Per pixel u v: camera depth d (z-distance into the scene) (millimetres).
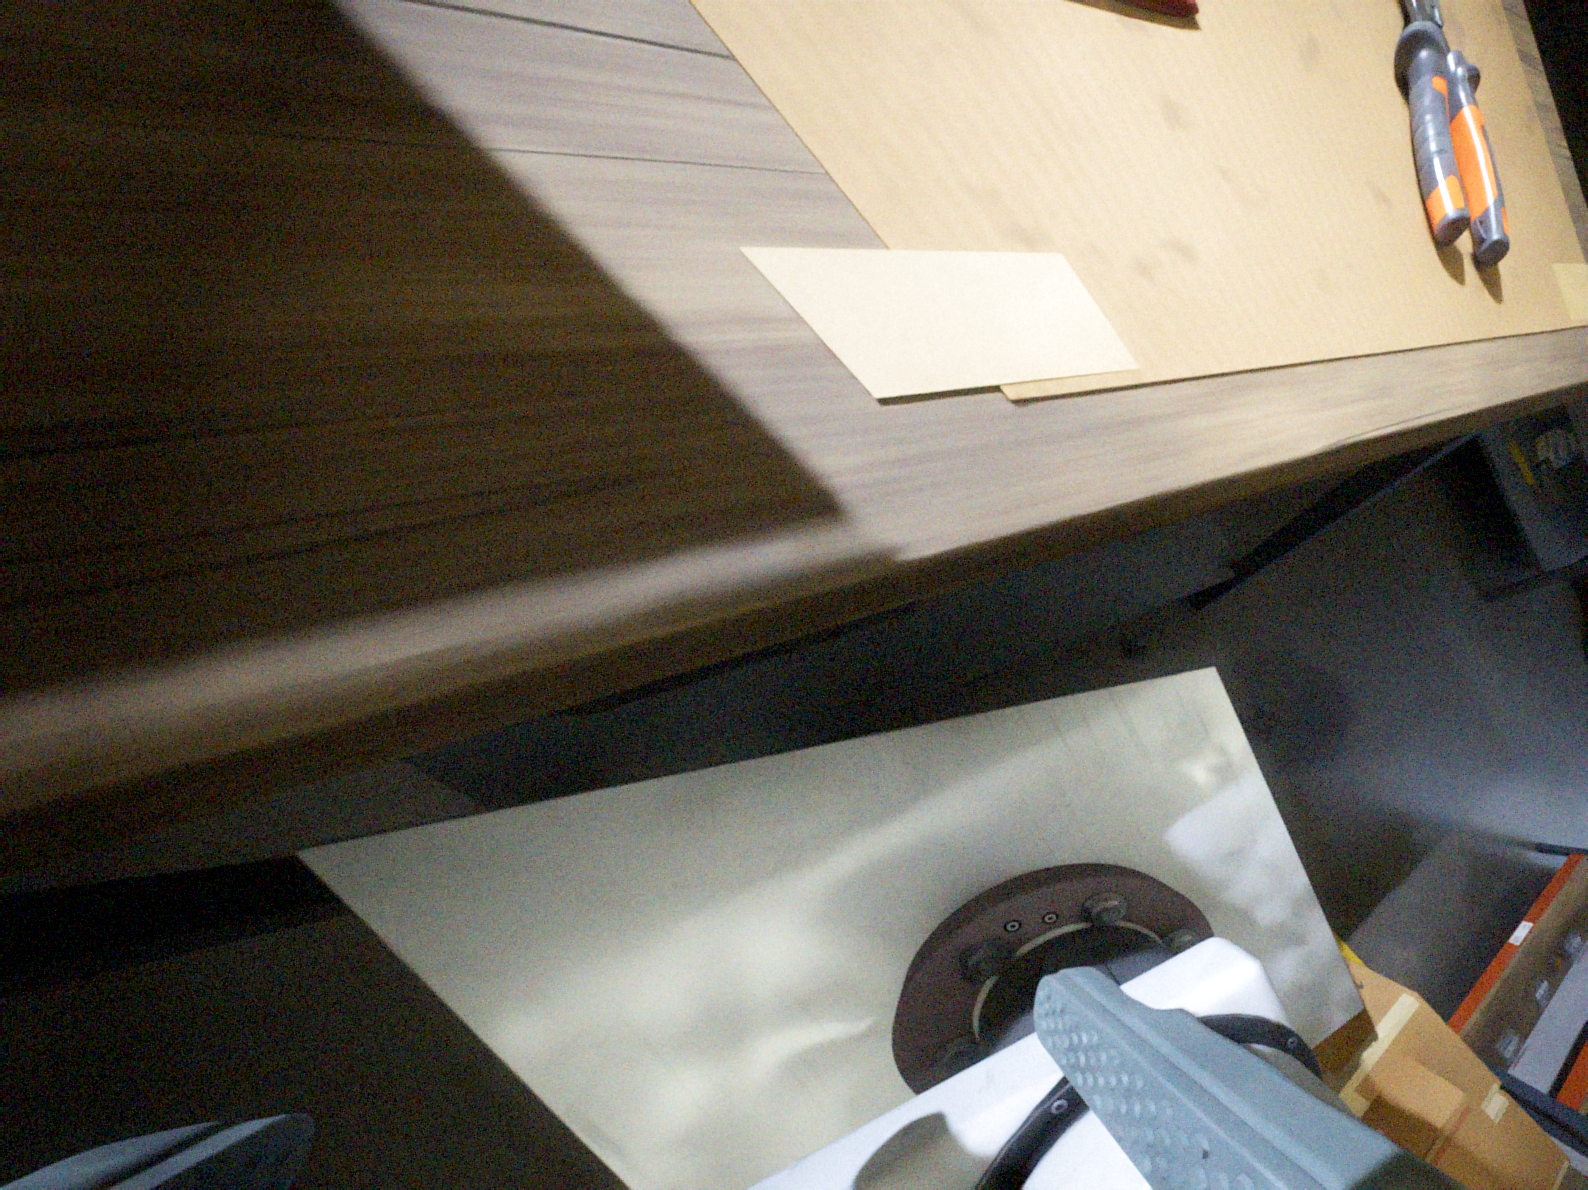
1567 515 1666
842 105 141
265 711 93
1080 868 295
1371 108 262
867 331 143
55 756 83
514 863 195
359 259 100
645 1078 212
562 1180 628
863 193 143
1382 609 1474
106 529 86
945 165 155
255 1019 521
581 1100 202
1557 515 1629
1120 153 186
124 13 87
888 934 258
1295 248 231
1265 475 230
